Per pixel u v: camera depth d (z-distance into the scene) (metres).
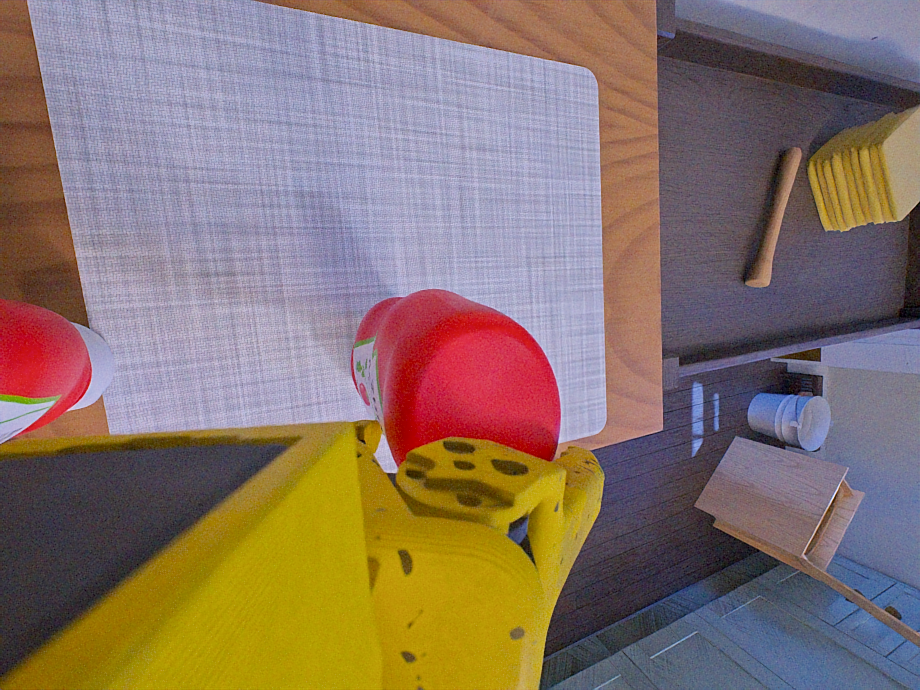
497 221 0.267
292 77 0.213
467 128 0.253
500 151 0.264
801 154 0.531
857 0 0.470
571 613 1.538
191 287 0.203
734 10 0.469
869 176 0.523
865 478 1.729
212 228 0.205
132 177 0.190
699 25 0.417
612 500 1.570
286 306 0.221
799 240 0.583
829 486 1.455
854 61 0.606
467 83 0.251
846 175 0.544
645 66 0.307
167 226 0.197
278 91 0.211
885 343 1.496
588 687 1.318
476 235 0.262
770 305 0.570
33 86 0.175
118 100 0.186
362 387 0.166
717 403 1.766
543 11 0.269
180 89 0.194
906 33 0.545
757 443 1.742
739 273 0.538
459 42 0.246
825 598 1.606
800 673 1.312
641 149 0.313
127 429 0.198
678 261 0.491
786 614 1.546
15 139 0.175
